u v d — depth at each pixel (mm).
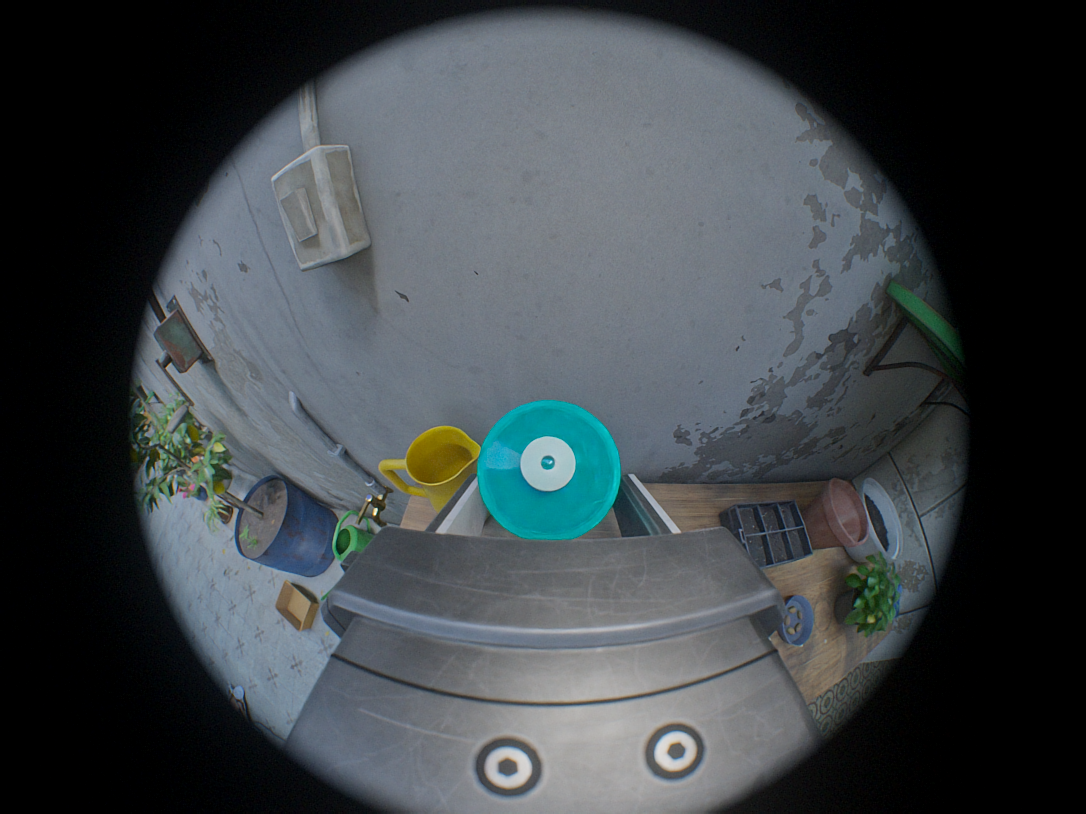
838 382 211
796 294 149
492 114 83
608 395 287
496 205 137
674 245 149
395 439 409
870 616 129
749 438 330
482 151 105
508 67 54
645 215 135
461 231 152
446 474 386
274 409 368
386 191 119
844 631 189
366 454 477
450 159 107
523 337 232
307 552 792
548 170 117
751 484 440
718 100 52
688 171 102
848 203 63
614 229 147
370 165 98
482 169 115
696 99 57
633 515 86
